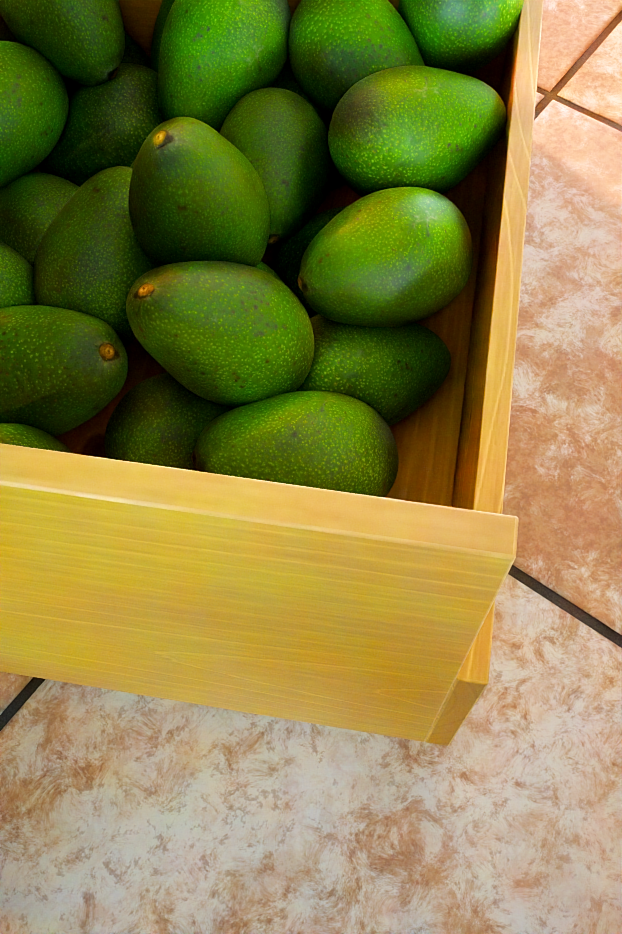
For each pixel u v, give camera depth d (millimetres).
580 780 451
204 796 452
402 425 524
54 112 535
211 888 433
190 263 417
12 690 478
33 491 243
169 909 430
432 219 442
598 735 460
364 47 494
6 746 465
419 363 483
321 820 445
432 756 458
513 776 452
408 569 248
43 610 351
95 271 463
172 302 401
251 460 414
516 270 425
